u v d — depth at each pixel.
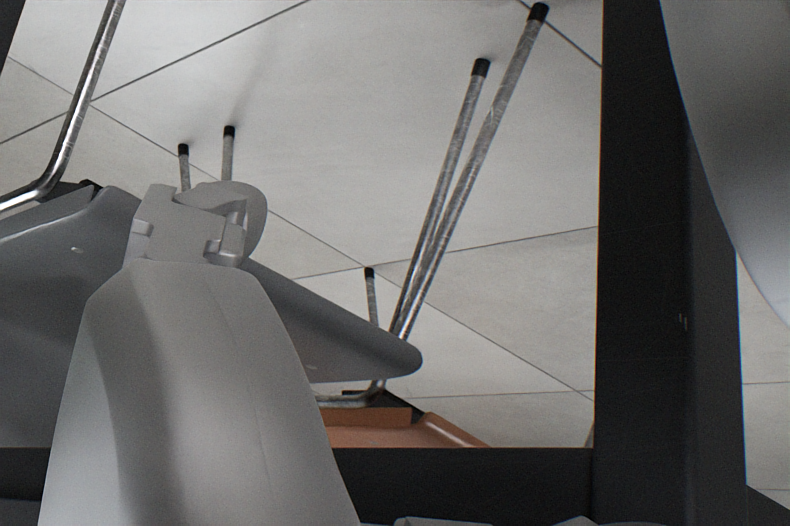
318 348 0.987
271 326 0.197
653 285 0.315
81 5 1.388
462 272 1.791
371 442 1.231
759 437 2.090
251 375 0.181
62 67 1.546
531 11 1.138
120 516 0.172
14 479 0.577
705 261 0.315
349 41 1.295
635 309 0.316
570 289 1.736
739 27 0.186
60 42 1.485
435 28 1.227
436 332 2.066
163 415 0.173
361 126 1.463
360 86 1.376
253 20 1.312
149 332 0.189
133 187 1.853
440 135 1.428
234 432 0.170
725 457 0.292
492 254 1.701
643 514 0.287
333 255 1.876
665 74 0.346
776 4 0.178
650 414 0.298
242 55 1.388
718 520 0.281
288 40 1.329
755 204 0.176
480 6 1.171
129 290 0.204
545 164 1.420
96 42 0.904
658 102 0.343
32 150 1.831
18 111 1.714
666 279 0.312
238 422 0.172
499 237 1.642
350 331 0.951
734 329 0.313
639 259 0.323
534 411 2.321
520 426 2.440
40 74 1.583
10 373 1.194
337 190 1.652
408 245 1.756
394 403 1.258
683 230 0.316
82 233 0.892
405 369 0.986
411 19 1.224
